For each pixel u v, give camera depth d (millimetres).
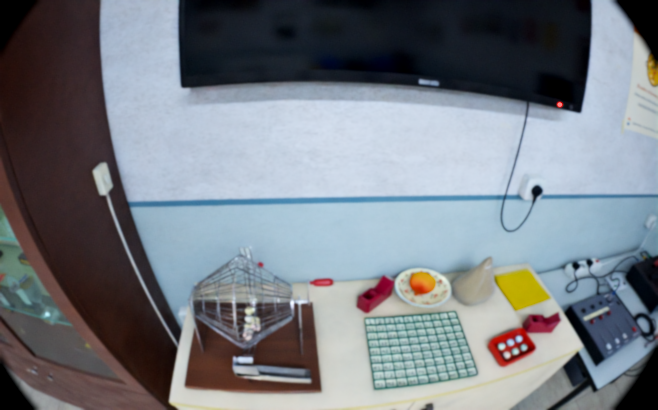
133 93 634
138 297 803
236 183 796
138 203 799
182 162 749
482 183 856
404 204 872
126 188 770
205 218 844
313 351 754
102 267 629
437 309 902
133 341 717
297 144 753
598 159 841
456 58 577
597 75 666
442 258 1004
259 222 866
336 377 705
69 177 510
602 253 1148
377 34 545
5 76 266
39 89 370
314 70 580
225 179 786
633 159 854
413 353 760
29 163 376
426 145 779
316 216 870
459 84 610
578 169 857
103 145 645
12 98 300
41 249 409
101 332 568
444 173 828
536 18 513
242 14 501
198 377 653
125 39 555
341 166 794
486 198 886
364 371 721
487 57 575
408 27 538
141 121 676
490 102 721
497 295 938
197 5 477
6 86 276
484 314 871
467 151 796
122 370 635
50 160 440
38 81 361
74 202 530
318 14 515
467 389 663
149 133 696
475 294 876
